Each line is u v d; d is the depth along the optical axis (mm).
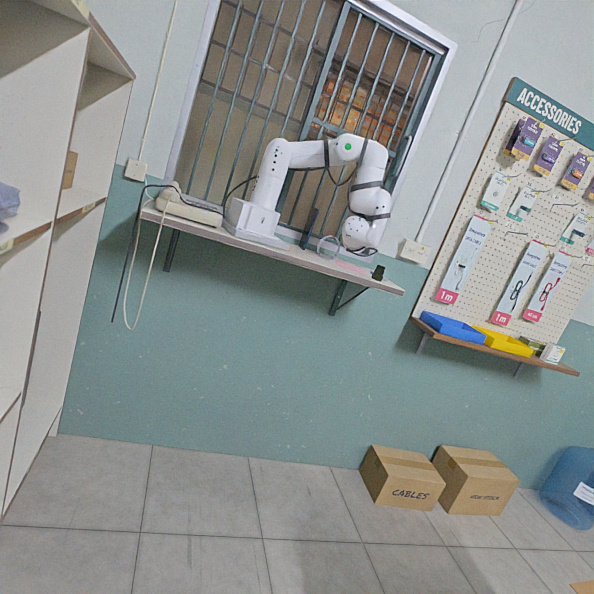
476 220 1492
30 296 772
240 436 1629
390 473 1632
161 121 1177
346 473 1794
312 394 1643
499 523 1827
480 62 1344
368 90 3667
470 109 1392
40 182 711
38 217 720
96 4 1048
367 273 1351
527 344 1709
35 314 786
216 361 1487
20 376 820
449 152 1427
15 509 1113
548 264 1687
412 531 1581
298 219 2983
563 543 1849
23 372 819
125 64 952
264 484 1550
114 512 1211
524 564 1620
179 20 1103
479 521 1790
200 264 1350
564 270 1682
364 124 3895
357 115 4007
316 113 3750
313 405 1664
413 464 1756
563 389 2014
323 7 1234
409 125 1392
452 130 1402
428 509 1729
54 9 626
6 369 809
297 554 1295
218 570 1150
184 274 1348
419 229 1504
